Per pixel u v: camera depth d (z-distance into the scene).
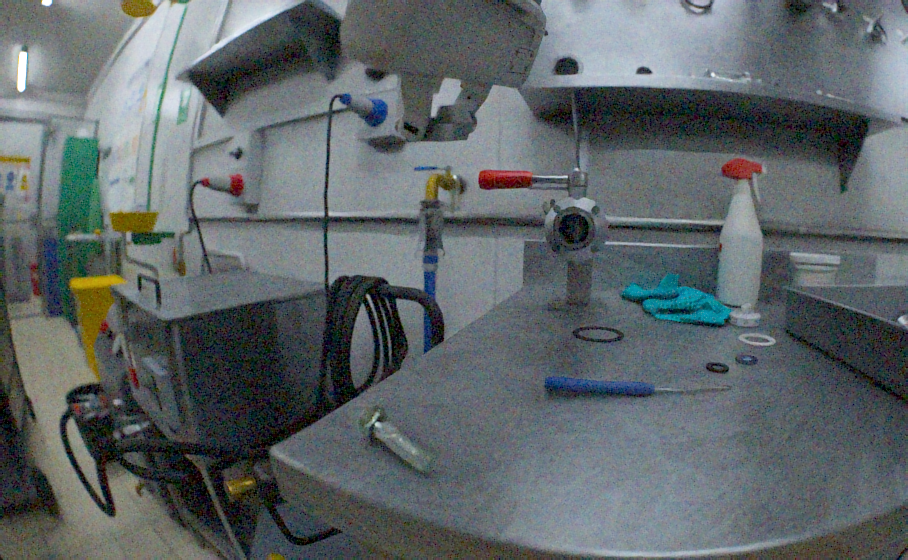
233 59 0.937
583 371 0.301
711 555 0.086
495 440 0.193
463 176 0.832
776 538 0.079
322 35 0.893
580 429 0.204
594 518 0.123
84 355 1.410
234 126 1.095
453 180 0.778
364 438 0.184
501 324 0.459
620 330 0.428
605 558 0.099
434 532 0.121
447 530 0.120
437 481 0.152
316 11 0.763
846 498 0.079
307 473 0.144
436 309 0.597
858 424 0.131
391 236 0.903
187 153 1.267
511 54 0.250
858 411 0.145
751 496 0.112
